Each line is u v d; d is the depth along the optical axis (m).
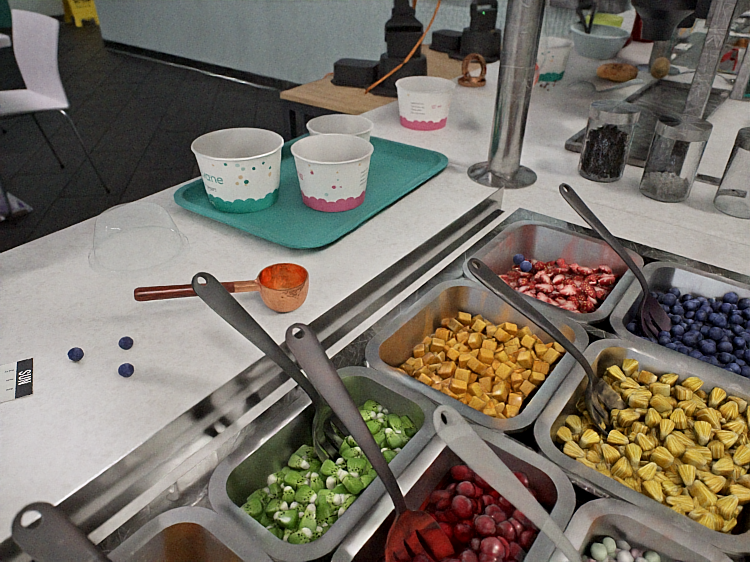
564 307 0.623
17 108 2.517
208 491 0.395
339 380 0.387
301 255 0.668
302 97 1.489
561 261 0.709
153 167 3.147
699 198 0.810
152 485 0.403
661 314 0.606
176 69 4.956
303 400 0.468
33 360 0.512
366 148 0.773
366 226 0.730
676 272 0.646
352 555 0.357
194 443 0.433
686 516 0.394
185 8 4.678
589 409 0.476
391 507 0.386
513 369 0.532
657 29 0.843
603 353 0.528
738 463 0.422
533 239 0.736
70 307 0.579
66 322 0.558
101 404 0.469
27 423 0.451
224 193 0.731
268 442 0.435
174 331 0.549
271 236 0.668
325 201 0.744
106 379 0.493
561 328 0.561
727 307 0.591
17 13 2.662
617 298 0.593
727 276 0.637
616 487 0.401
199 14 4.609
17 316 0.566
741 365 0.530
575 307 0.624
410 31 1.509
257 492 0.437
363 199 0.777
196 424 0.427
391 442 0.449
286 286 0.603
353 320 0.558
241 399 0.460
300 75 4.238
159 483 0.406
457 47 1.929
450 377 0.524
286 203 0.776
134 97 4.248
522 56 0.755
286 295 0.555
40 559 0.267
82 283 0.615
